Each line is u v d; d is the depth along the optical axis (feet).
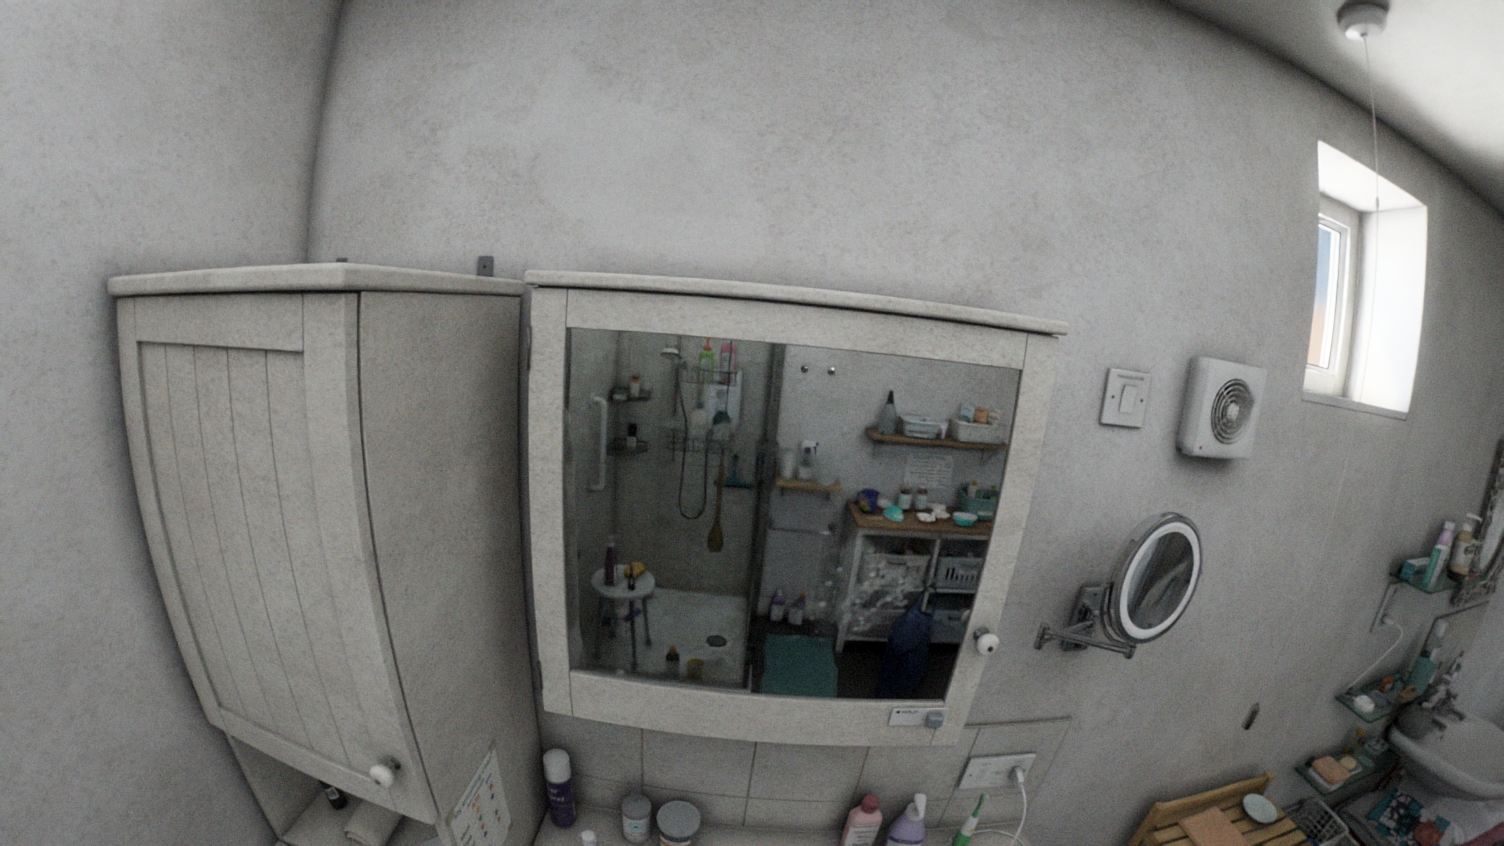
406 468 1.522
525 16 2.083
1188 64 1.906
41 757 0.749
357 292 1.233
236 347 1.224
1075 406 2.285
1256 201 2.007
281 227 2.118
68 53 0.778
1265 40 1.740
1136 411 2.240
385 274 1.300
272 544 1.357
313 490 1.305
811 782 2.734
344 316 1.183
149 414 1.316
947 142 2.107
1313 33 1.476
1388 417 2.138
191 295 1.199
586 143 2.194
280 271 1.127
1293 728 2.622
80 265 1.068
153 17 1.061
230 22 1.436
